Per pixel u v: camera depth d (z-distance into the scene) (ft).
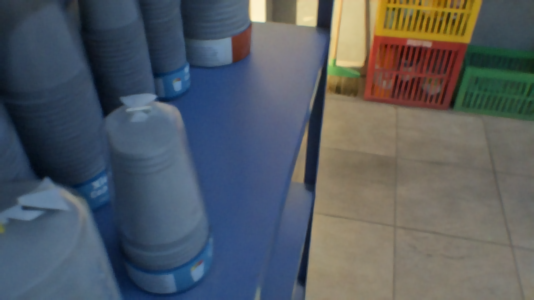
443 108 7.340
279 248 3.100
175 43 1.983
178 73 2.058
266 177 1.721
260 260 1.427
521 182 6.062
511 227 5.461
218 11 2.187
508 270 4.990
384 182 6.069
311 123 3.222
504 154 6.507
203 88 2.211
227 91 2.190
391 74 7.270
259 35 2.658
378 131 6.937
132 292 1.340
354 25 7.695
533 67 7.372
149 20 1.873
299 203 3.425
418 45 6.777
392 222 5.527
